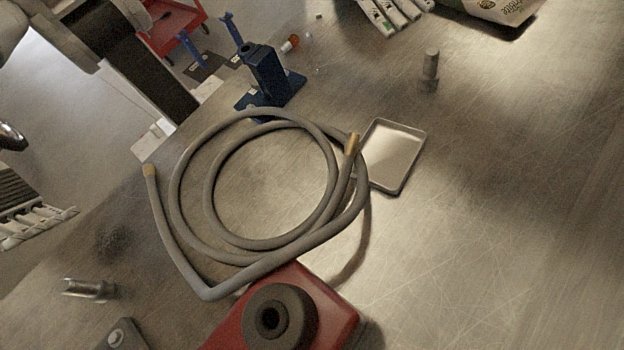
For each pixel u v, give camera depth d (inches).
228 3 96.81
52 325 16.69
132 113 80.92
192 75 81.90
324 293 10.06
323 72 21.02
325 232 11.14
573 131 14.42
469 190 14.33
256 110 19.49
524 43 17.72
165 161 20.78
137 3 28.32
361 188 13.62
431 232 13.84
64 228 66.35
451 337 11.71
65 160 78.44
